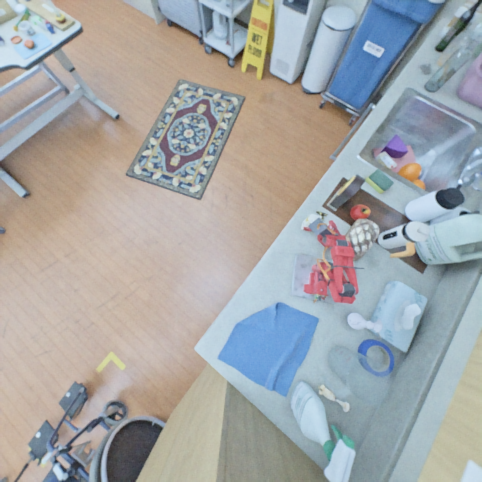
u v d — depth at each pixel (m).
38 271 1.646
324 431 0.468
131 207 1.795
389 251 0.766
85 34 2.404
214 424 0.491
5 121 2.061
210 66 2.253
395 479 0.500
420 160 1.071
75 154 1.949
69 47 2.346
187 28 2.242
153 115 2.072
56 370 1.453
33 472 1.297
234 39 2.186
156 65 2.262
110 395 1.409
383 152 1.030
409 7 1.209
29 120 2.062
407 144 1.098
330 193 0.835
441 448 0.231
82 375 1.443
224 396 0.568
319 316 0.706
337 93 1.881
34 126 1.806
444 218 0.733
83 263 1.662
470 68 0.968
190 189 1.828
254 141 1.979
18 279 1.629
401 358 0.670
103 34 2.403
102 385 1.426
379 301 0.713
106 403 1.307
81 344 1.498
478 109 0.948
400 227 0.673
